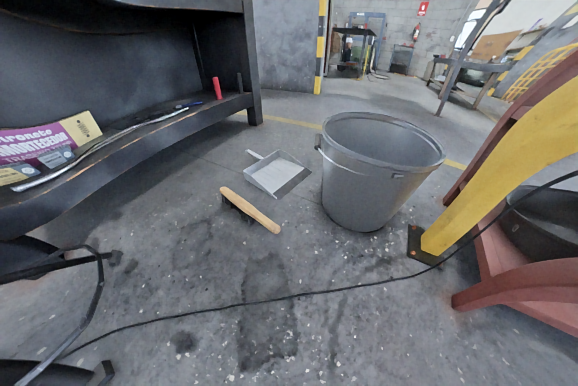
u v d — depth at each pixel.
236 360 0.309
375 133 0.573
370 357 0.303
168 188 0.726
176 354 0.307
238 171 0.804
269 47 1.816
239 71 0.988
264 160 0.802
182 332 0.343
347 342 0.330
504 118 0.359
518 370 0.259
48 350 0.291
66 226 0.558
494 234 0.349
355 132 0.586
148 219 0.596
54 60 0.522
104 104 0.725
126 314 0.356
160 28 0.782
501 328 0.301
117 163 0.547
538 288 0.203
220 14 0.821
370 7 3.820
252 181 0.721
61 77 0.546
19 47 0.475
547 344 0.285
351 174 0.393
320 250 0.502
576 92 0.176
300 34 1.572
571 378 0.260
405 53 4.166
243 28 0.790
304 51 1.672
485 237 0.346
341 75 3.265
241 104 1.007
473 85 5.463
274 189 0.698
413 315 0.354
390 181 0.352
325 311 0.382
